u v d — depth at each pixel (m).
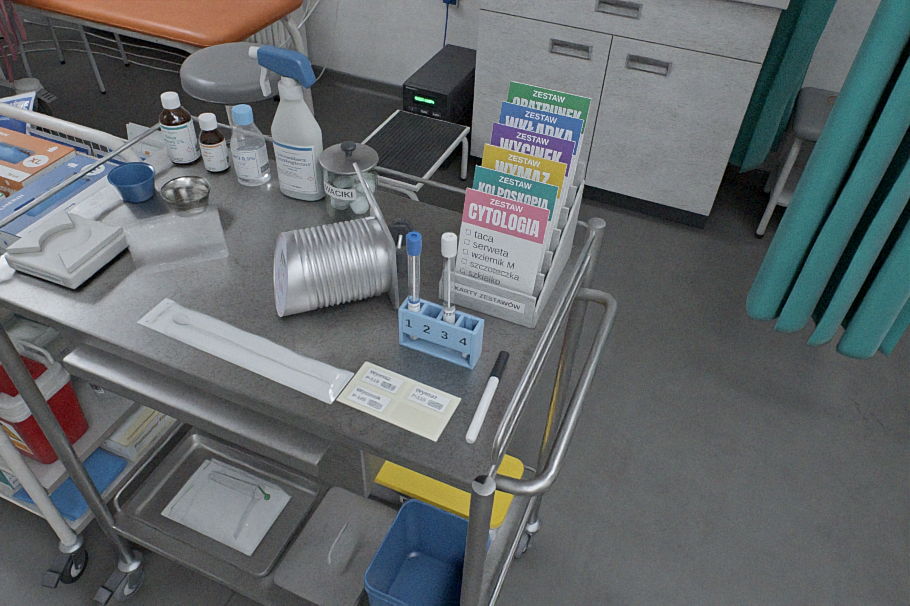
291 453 0.751
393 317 0.865
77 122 2.866
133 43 3.472
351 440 0.734
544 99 0.850
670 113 2.200
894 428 1.845
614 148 2.353
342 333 0.840
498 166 0.840
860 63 1.303
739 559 1.549
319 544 1.248
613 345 2.032
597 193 2.571
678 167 2.304
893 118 1.328
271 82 1.925
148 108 2.980
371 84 3.149
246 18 2.397
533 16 2.182
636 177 2.388
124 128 2.845
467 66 2.656
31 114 1.327
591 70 2.216
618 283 2.243
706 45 2.031
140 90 3.100
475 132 2.535
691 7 1.983
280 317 0.857
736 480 1.703
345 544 1.250
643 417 1.837
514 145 0.845
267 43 3.079
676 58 2.088
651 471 1.712
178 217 1.001
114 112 2.941
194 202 0.979
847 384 1.956
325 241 0.810
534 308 0.838
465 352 0.790
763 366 1.995
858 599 1.492
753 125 2.229
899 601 1.492
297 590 1.184
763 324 2.127
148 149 1.425
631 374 1.950
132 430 1.518
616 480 1.689
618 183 2.431
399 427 0.740
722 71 2.058
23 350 1.297
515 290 0.856
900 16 1.224
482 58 2.341
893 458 1.772
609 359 1.990
